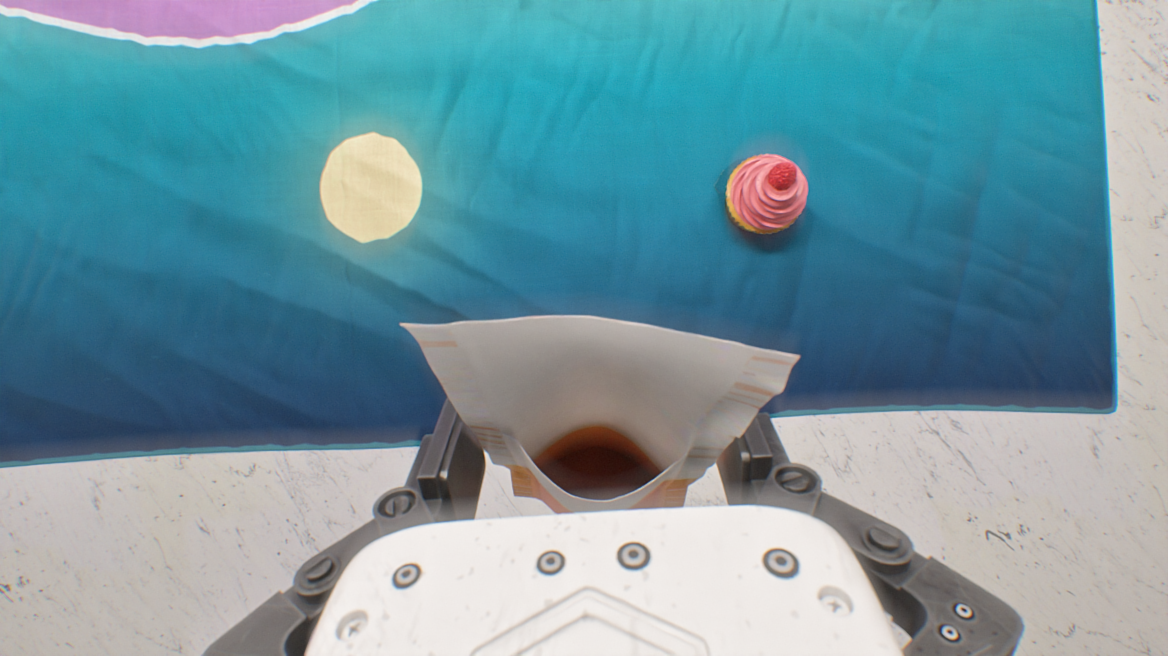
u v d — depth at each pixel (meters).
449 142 0.506
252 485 0.504
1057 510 0.505
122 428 0.504
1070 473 0.505
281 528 0.504
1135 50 0.508
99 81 0.506
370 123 0.506
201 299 0.505
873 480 0.505
